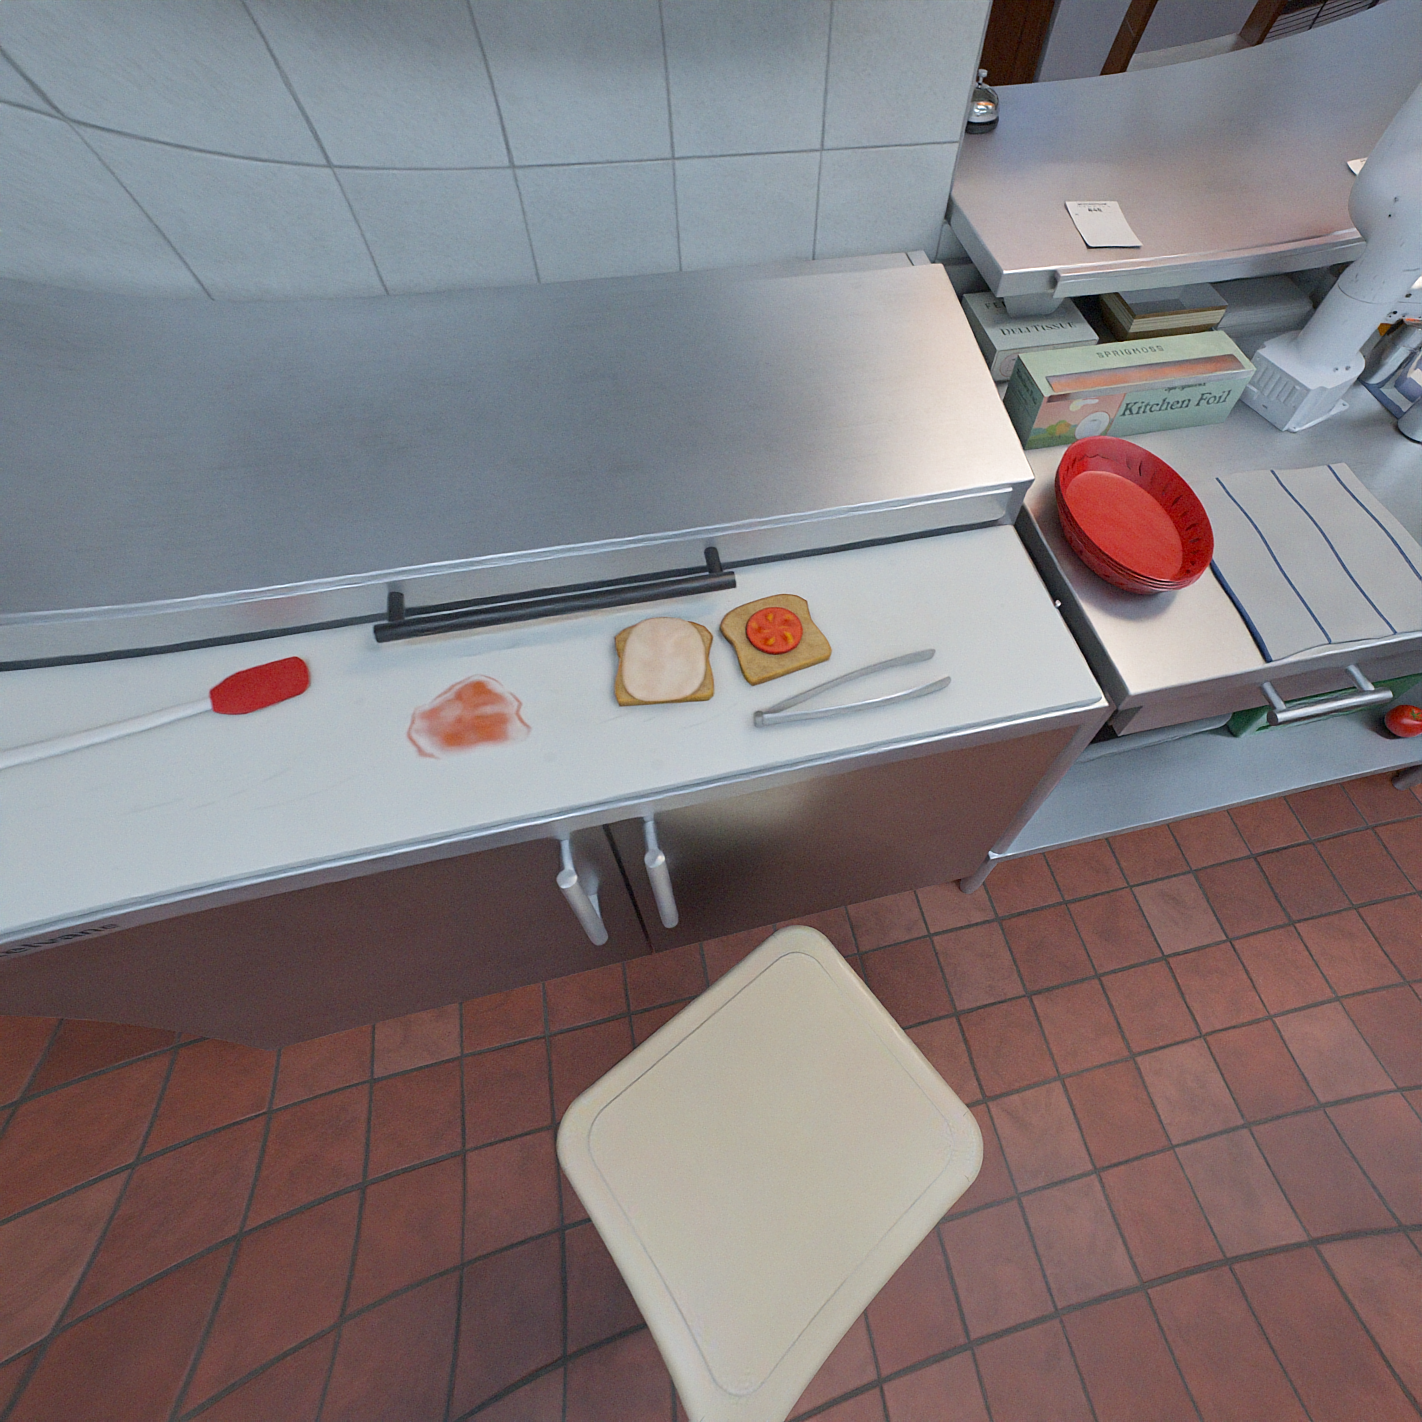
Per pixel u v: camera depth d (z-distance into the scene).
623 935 1.271
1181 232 1.174
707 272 1.170
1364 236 1.112
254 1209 1.392
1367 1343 1.408
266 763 0.836
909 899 1.732
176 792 0.814
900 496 0.993
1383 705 1.768
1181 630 1.007
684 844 1.024
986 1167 1.471
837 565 1.033
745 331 1.082
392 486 0.926
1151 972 1.681
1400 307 1.205
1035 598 1.022
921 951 1.674
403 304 1.084
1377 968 1.718
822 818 1.074
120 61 0.911
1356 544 1.103
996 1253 1.403
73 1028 1.530
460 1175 1.417
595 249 1.124
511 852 0.910
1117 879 1.787
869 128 1.084
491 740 0.865
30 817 0.797
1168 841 1.845
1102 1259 1.411
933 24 1.010
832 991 1.113
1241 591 1.042
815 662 0.940
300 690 0.878
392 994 1.220
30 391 0.927
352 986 1.145
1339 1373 1.387
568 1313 1.330
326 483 0.919
